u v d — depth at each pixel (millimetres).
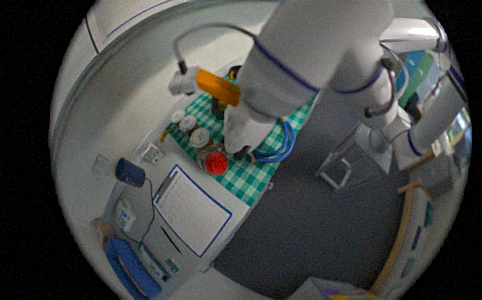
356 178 1203
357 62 75
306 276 603
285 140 473
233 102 162
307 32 68
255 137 181
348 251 748
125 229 221
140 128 414
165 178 408
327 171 1287
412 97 936
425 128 171
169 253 245
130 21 60
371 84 89
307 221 1025
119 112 280
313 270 704
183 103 583
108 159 264
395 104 110
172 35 330
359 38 57
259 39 96
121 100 272
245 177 420
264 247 908
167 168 434
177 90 115
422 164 747
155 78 384
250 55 112
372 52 64
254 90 111
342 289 305
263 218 1071
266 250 890
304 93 116
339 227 937
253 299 469
